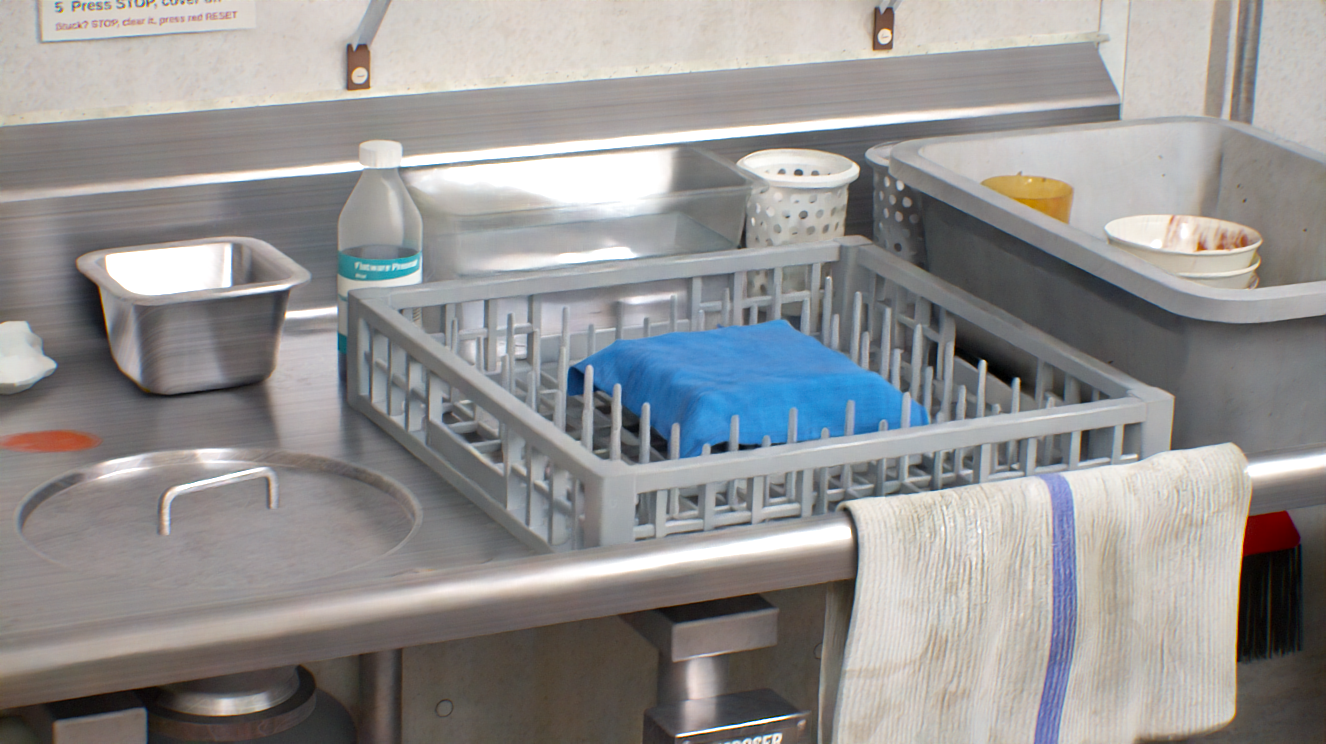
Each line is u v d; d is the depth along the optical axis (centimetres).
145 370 280.5
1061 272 280.0
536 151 309.2
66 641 215.1
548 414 277.7
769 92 322.3
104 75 295.0
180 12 296.0
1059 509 246.9
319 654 223.0
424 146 305.0
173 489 252.0
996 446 261.0
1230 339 262.5
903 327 295.1
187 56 298.0
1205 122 314.6
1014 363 291.1
